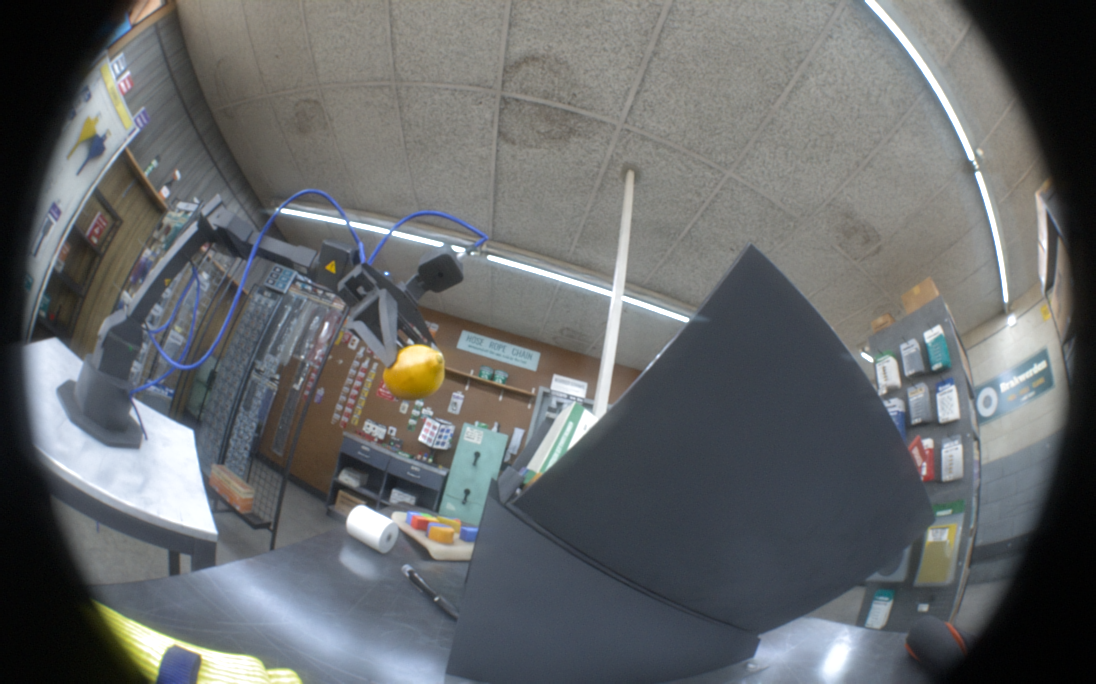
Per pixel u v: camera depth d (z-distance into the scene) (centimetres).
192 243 23.7
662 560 16.1
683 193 143.9
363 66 100.4
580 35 84.0
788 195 118.3
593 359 370.9
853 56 41.3
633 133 121.8
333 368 305.9
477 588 16.4
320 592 16.2
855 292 149.9
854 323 176.7
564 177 156.2
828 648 10.2
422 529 46.5
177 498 14.6
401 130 140.1
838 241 125.1
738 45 66.8
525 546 18.4
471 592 16.2
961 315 92.3
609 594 17.5
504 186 171.1
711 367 12.0
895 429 8.5
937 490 42.5
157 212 85.1
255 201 205.1
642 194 152.9
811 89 66.7
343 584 19.7
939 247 76.2
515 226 201.3
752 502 12.8
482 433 266.3
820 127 78.8
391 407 304.7
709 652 15.1
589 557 18.7
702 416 12.7
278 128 131.7
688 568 15.6
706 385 12.3
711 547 14.5
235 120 115.3
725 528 13.8
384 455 245.4
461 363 339.9
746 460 12.4
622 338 310.9
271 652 5.8
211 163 127.2
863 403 9.3
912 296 87.5
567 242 204.6
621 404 14.0
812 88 66.0
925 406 62.1
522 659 14.2
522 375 347.5
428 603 23.6
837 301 165.8
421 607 22.2
